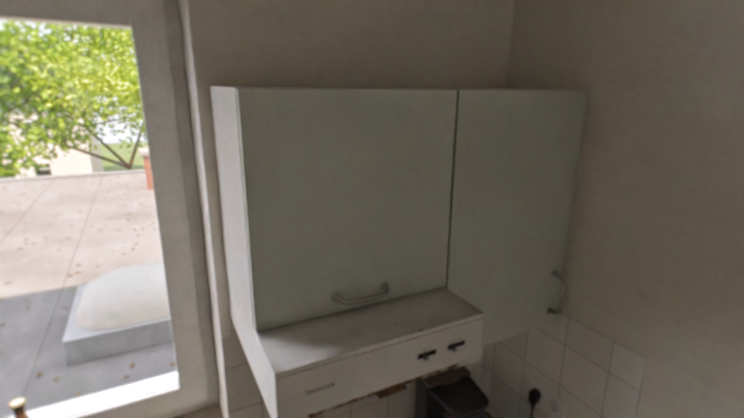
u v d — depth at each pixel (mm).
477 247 1168
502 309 1277
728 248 988
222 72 1085
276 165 860
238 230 957
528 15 1395
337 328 951
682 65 1026
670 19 1038
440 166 1045
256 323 924
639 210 1153
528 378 1575
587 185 1279
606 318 1277
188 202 1313
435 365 990
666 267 1111
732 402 1021
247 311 977
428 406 1493
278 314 943
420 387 1516
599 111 1219
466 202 1111
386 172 980
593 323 1318
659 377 1162
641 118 1121
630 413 1240
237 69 1099
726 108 961
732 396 1019
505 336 1313
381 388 932
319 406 867
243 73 1108
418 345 951
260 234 879
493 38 1437
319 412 878
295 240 918
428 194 1049
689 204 1047
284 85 1162
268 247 894
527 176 1189
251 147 829
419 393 1527
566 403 1434
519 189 1187
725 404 1034
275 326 946
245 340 1059
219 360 1361
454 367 1031
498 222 1182
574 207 1327
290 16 1127
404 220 1036
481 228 1158
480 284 1209
